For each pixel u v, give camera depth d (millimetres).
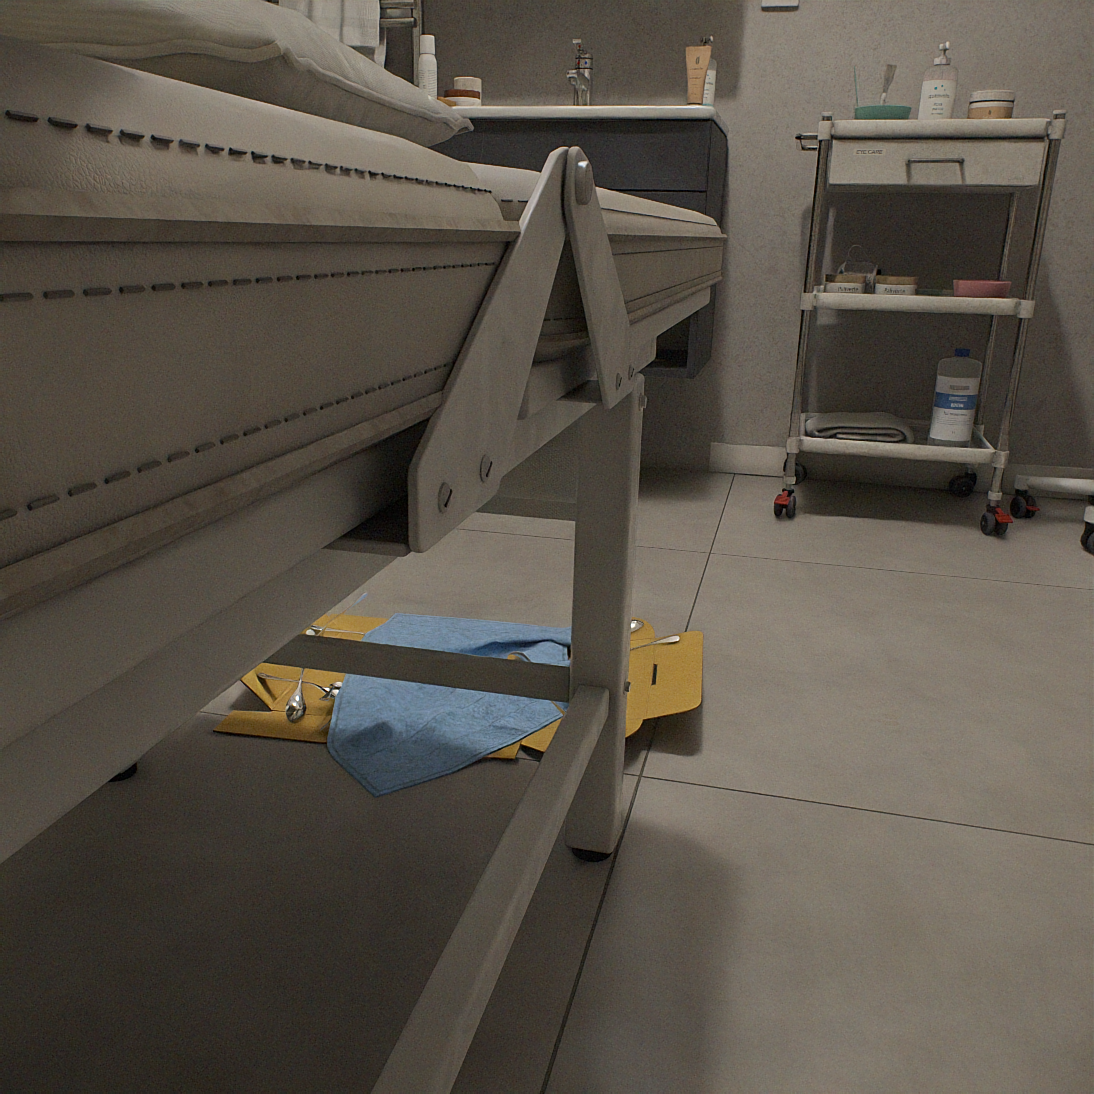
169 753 1195
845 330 2524
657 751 1228
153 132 135
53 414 113
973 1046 794
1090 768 1219
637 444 895
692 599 1747
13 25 422
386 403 204
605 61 2482
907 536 2156
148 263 126
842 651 1543
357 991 832
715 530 2163
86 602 139
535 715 1278
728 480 2613
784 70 2394
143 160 129
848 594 1792
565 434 1015
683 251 669
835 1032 803
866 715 1337
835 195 2443
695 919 929
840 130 2038
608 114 2089
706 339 2439
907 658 1524
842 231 2462
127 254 122
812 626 1639
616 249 433
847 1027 808
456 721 1242
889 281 2133
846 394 2567
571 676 951
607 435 875
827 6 2336
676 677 1318
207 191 141
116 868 982
